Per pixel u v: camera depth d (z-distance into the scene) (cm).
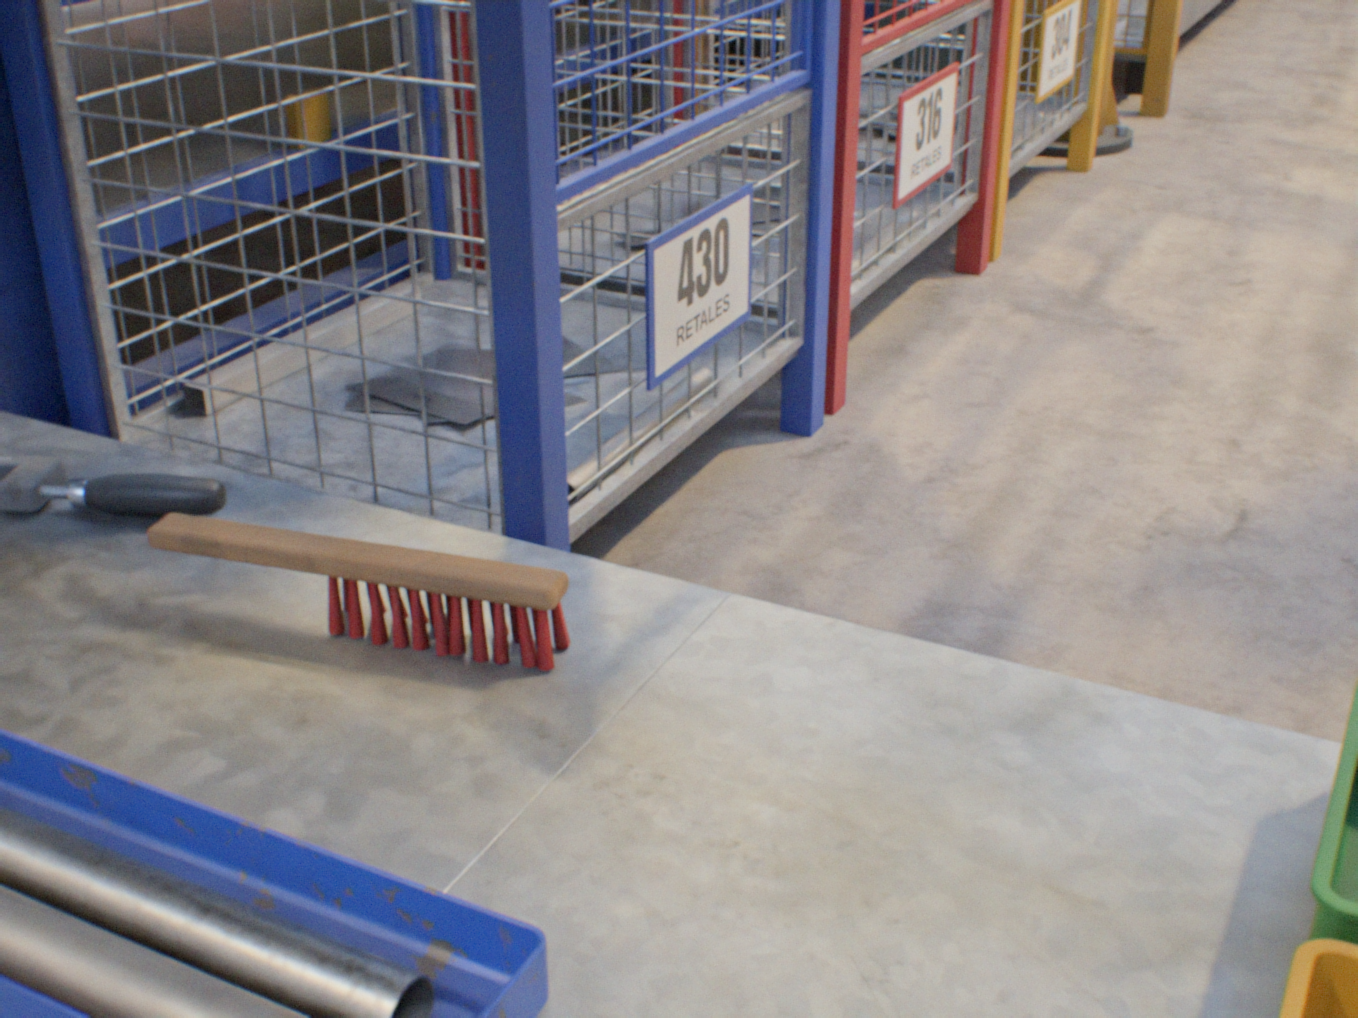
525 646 99.0
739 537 162.2
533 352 124.1
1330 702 134.9
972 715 95.0
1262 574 154.8
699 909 79.8
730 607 106.5
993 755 91.4
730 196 152.1
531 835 85.1
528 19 113.3
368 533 116.2
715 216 149.8
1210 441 182.7
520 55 113.8
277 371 169.4
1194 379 199.4
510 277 122.2
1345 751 78.0
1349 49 390.8
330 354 176.9
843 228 179.6
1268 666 140.0
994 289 230.2
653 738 93.0
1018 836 84.8
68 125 139.4
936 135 205.3
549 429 128.2
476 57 116.9
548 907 80.0
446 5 117.1
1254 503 168.5
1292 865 82.5
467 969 75.4
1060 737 92.9
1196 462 177.7
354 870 77.2
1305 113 329.1
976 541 161.2
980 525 164.3
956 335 213.5
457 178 194.8
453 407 160.8
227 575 110.6
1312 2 452.8
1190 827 85.4
